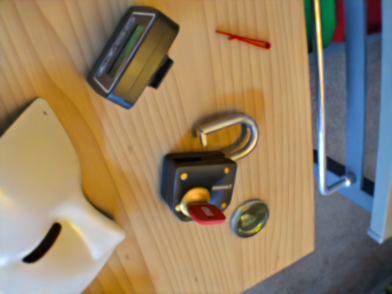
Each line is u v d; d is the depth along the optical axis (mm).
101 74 212
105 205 284
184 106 281
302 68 319
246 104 307
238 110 305
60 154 230
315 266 2181
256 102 311
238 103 303
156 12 182
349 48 537
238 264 384
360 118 576
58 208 231
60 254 243
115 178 279
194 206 273
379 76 1771
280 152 346
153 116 273
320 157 584
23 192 204
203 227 340
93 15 225
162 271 339
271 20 285
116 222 274
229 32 273
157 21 180
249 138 307
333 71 1608
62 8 214
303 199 390
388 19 429
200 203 282
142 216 304
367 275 2602
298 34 303
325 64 1569
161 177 297
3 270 216
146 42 181
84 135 254
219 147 312
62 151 232
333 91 1656
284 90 319
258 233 378
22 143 207
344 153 1870
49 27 215
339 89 1670
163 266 337
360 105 564
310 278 2213
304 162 368
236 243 369
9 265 216
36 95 228
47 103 232
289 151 352
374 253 2504
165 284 347
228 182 294
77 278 259
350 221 2162
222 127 283
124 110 261
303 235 417
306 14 1164
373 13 1301
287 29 296
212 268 368
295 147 353
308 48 1223
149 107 268
